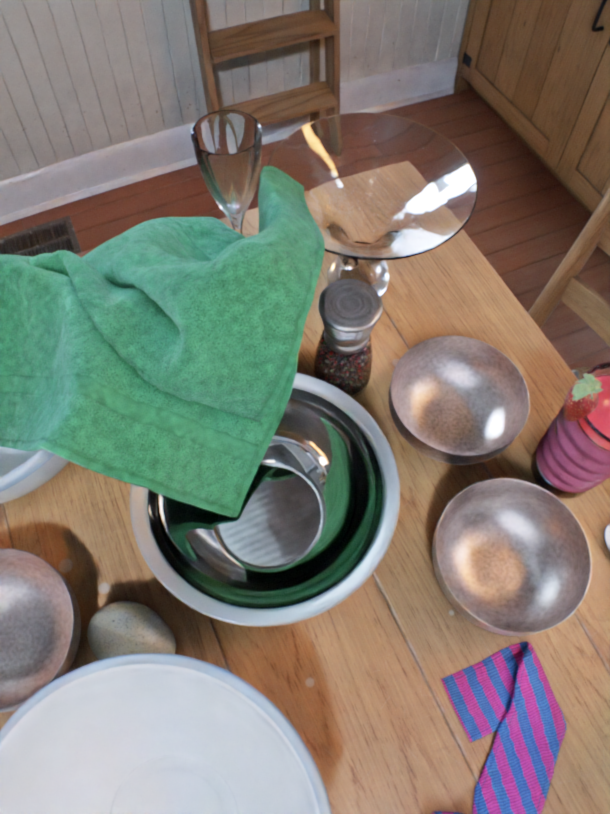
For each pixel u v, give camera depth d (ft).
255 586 1.849
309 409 1.999
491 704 1.725
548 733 1.668
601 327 3.083
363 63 6.364
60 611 1.816
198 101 5.947
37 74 5.008
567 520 1.838
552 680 1.765
